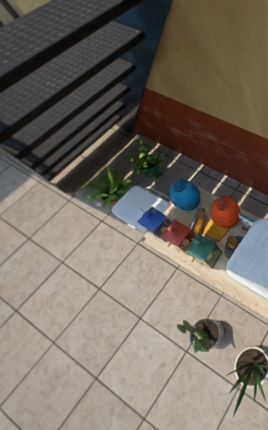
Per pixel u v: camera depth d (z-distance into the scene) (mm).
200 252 940
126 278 1585
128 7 785
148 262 1629
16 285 1577
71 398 1303
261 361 1221
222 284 1061
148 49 1128
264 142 1309
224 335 1414
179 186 1087
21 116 826
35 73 928
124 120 1998
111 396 1305
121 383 1330
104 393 1311
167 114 1601
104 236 1719
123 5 770
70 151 1566
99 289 1558
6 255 1668
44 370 1363
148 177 1940
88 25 714
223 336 1386
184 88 1279
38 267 1627
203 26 908
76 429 1246
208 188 1883
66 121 1123
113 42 1013
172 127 1719
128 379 1338
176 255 1123
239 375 1197
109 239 1708
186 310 1490
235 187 1883
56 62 959
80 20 712
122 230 1737
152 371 1352
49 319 1482
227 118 1303
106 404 1290
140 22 1015
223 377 1336
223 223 1070
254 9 763
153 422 1254
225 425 1243
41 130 1074
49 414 1274
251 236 892
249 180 1789
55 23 707
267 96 1031
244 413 1264
